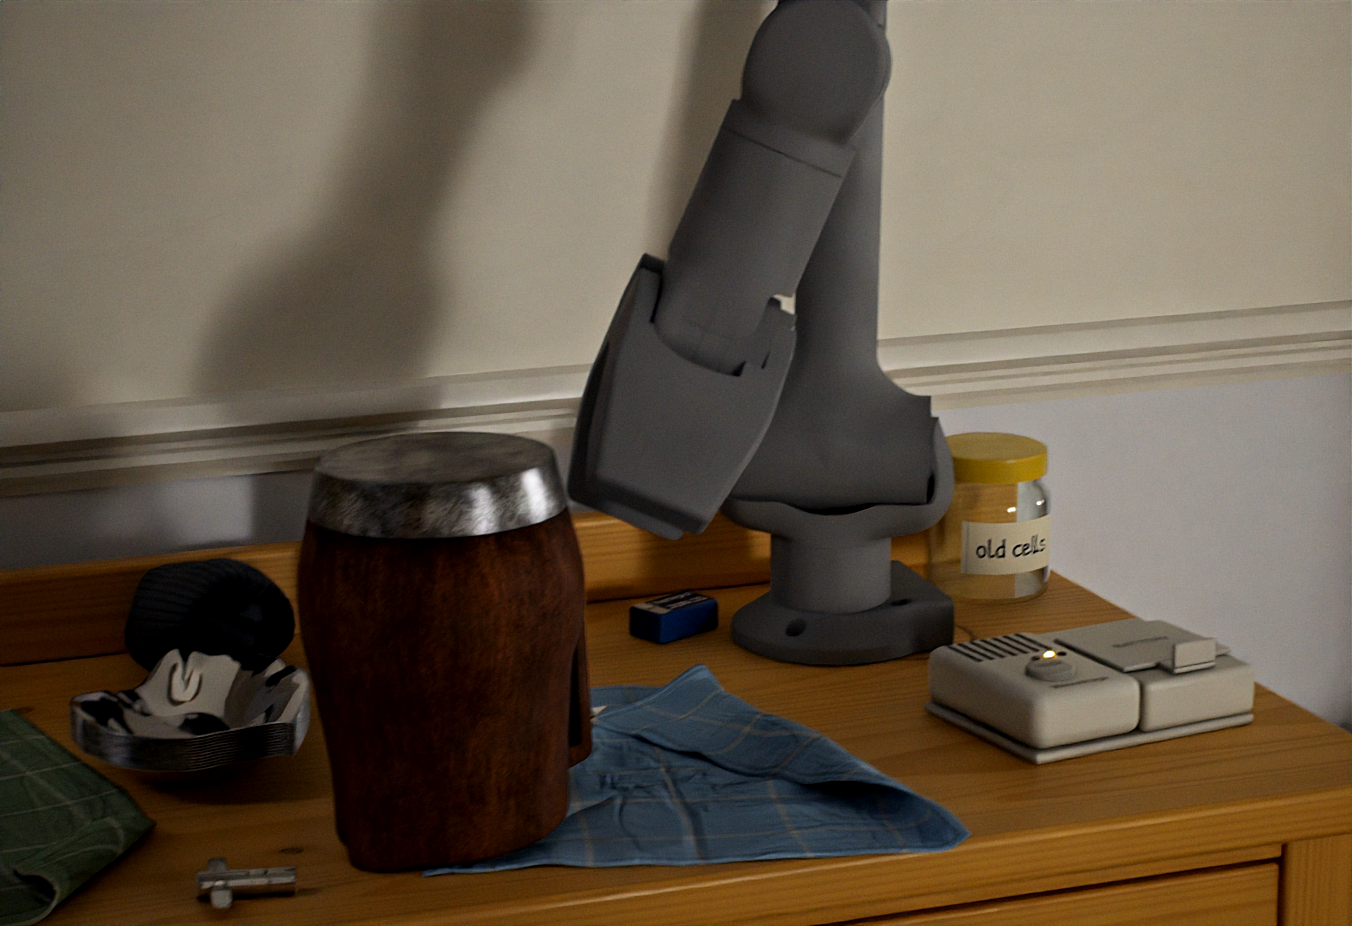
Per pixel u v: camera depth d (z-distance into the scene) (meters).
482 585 1.629
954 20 2.125
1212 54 2.195
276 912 1.619
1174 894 1.791
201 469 2.009
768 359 1.789
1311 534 2.301
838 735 1.859
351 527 1.636
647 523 1.837
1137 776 1.802
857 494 1.971
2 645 1.956
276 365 2.018
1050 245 2.183
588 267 2.074
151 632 1.905
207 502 2.021
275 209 1.997
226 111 1.974
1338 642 2.328
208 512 2.023
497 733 1.652
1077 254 2.192
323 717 1.679
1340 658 2.332
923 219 2.147
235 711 1.825
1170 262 2.217
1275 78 2.215
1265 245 2.240
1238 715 1.876
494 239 2.049
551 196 2.056
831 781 1.787
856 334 1.976
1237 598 2.292
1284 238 2.244
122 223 1.966
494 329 2.062
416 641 1.629
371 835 1.663
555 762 1.685
